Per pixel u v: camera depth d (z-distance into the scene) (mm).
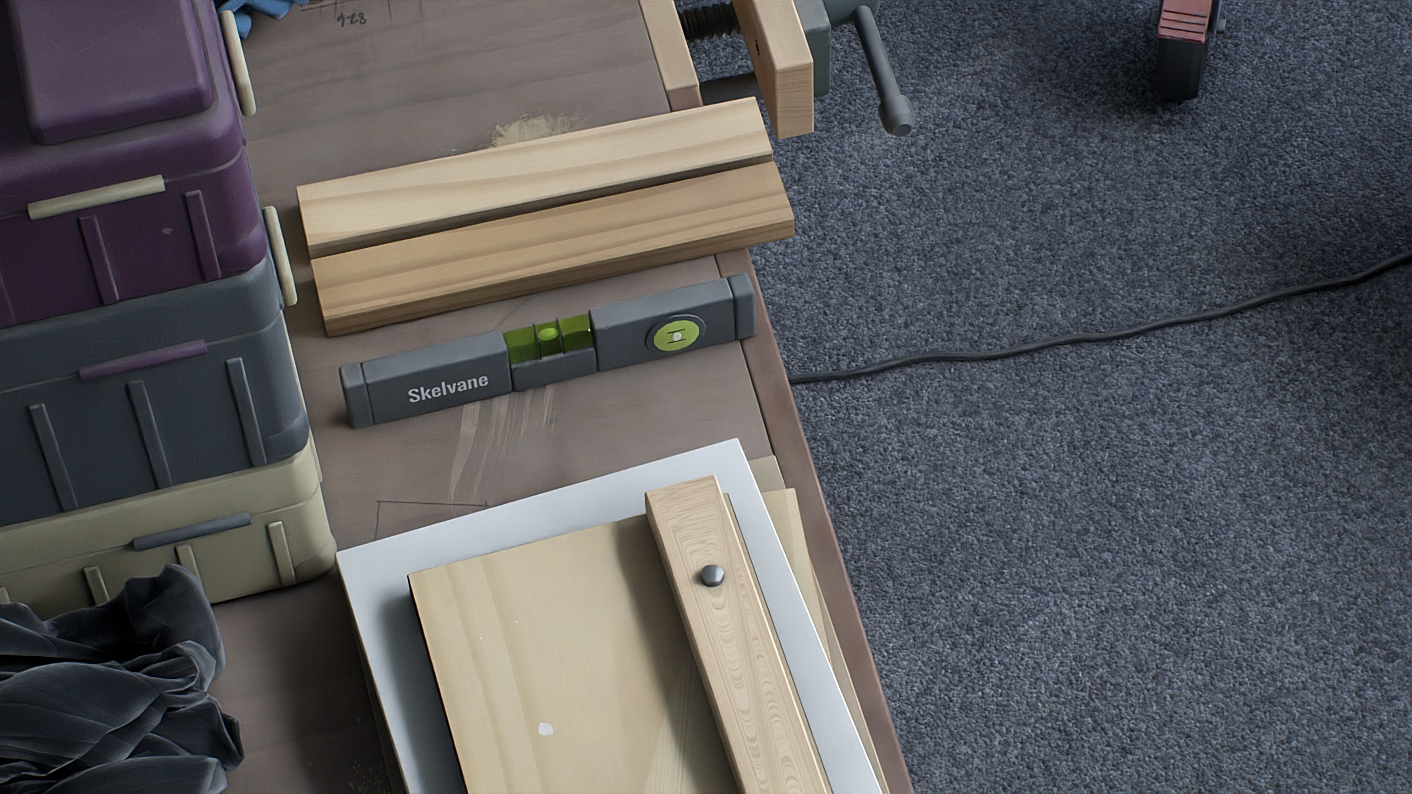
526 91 1922
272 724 1676
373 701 1668
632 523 1670
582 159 1866
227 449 1612
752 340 1810
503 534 1690
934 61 3188
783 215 1837
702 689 1611
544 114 1911
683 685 1613
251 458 1620
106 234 1463
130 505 1629
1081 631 2803
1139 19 3212
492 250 1829
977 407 2944
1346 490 2880
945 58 3190
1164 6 3004
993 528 2868
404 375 1755
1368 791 2705
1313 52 3180
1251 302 2996
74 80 1428
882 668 2788
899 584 2837
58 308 1494
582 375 1797
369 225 1842
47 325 1504
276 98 1925
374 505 1753
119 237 1467
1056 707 2760
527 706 1608
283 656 1700
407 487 1760
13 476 1584
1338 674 2771
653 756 1590
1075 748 2737
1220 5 3094
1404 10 3208
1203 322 2992
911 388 2959
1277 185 3084
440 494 1756
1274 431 2919
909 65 3186
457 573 1655
